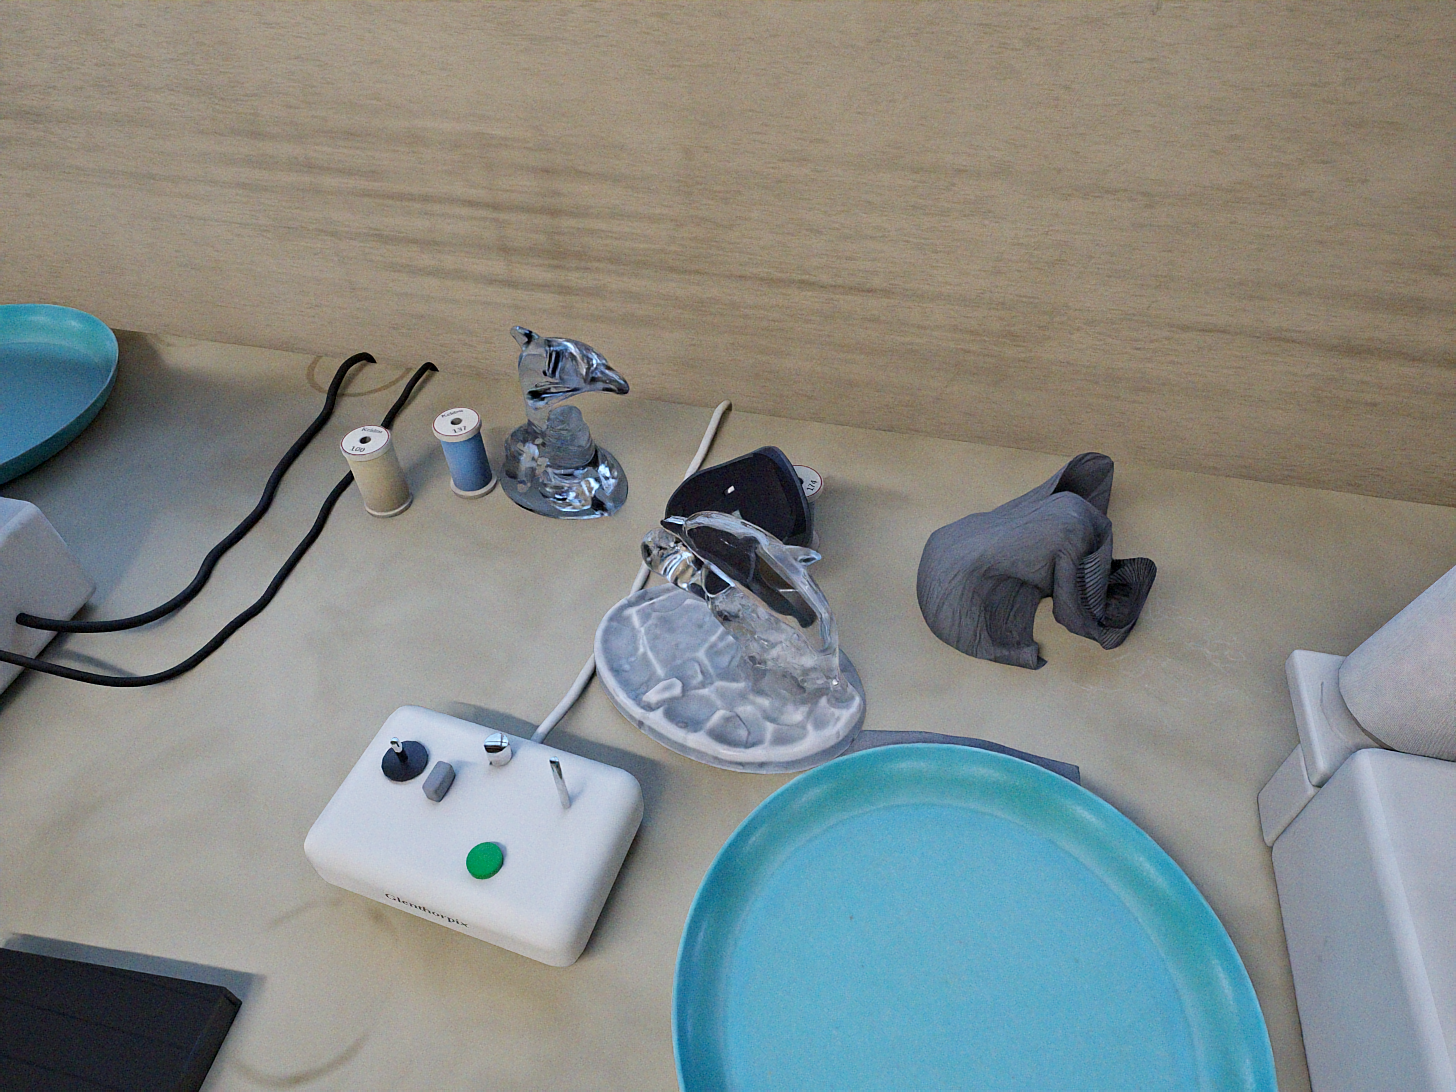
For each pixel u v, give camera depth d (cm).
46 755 51.0
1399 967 33.0
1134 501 63.3
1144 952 42.1
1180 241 59.3
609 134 62.9
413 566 60.2
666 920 44.2
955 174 59.5
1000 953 42.1
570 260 70.7
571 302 73.5
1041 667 53.8
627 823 43.9
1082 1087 38.4
